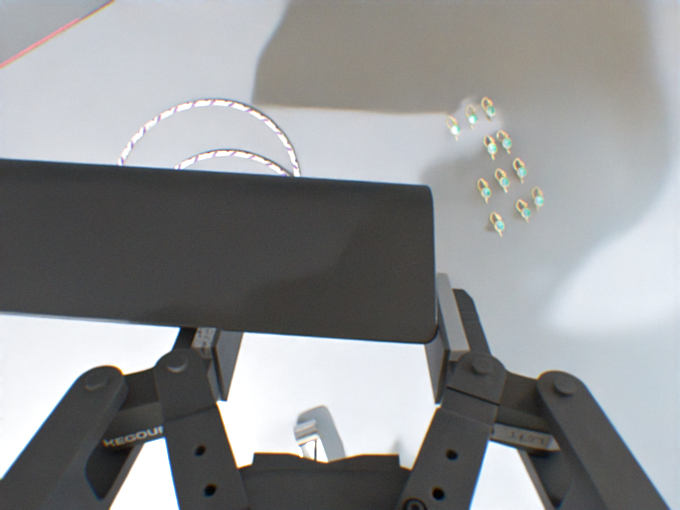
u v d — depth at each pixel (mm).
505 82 442
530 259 448
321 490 95
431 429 100
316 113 435
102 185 149
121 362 433
